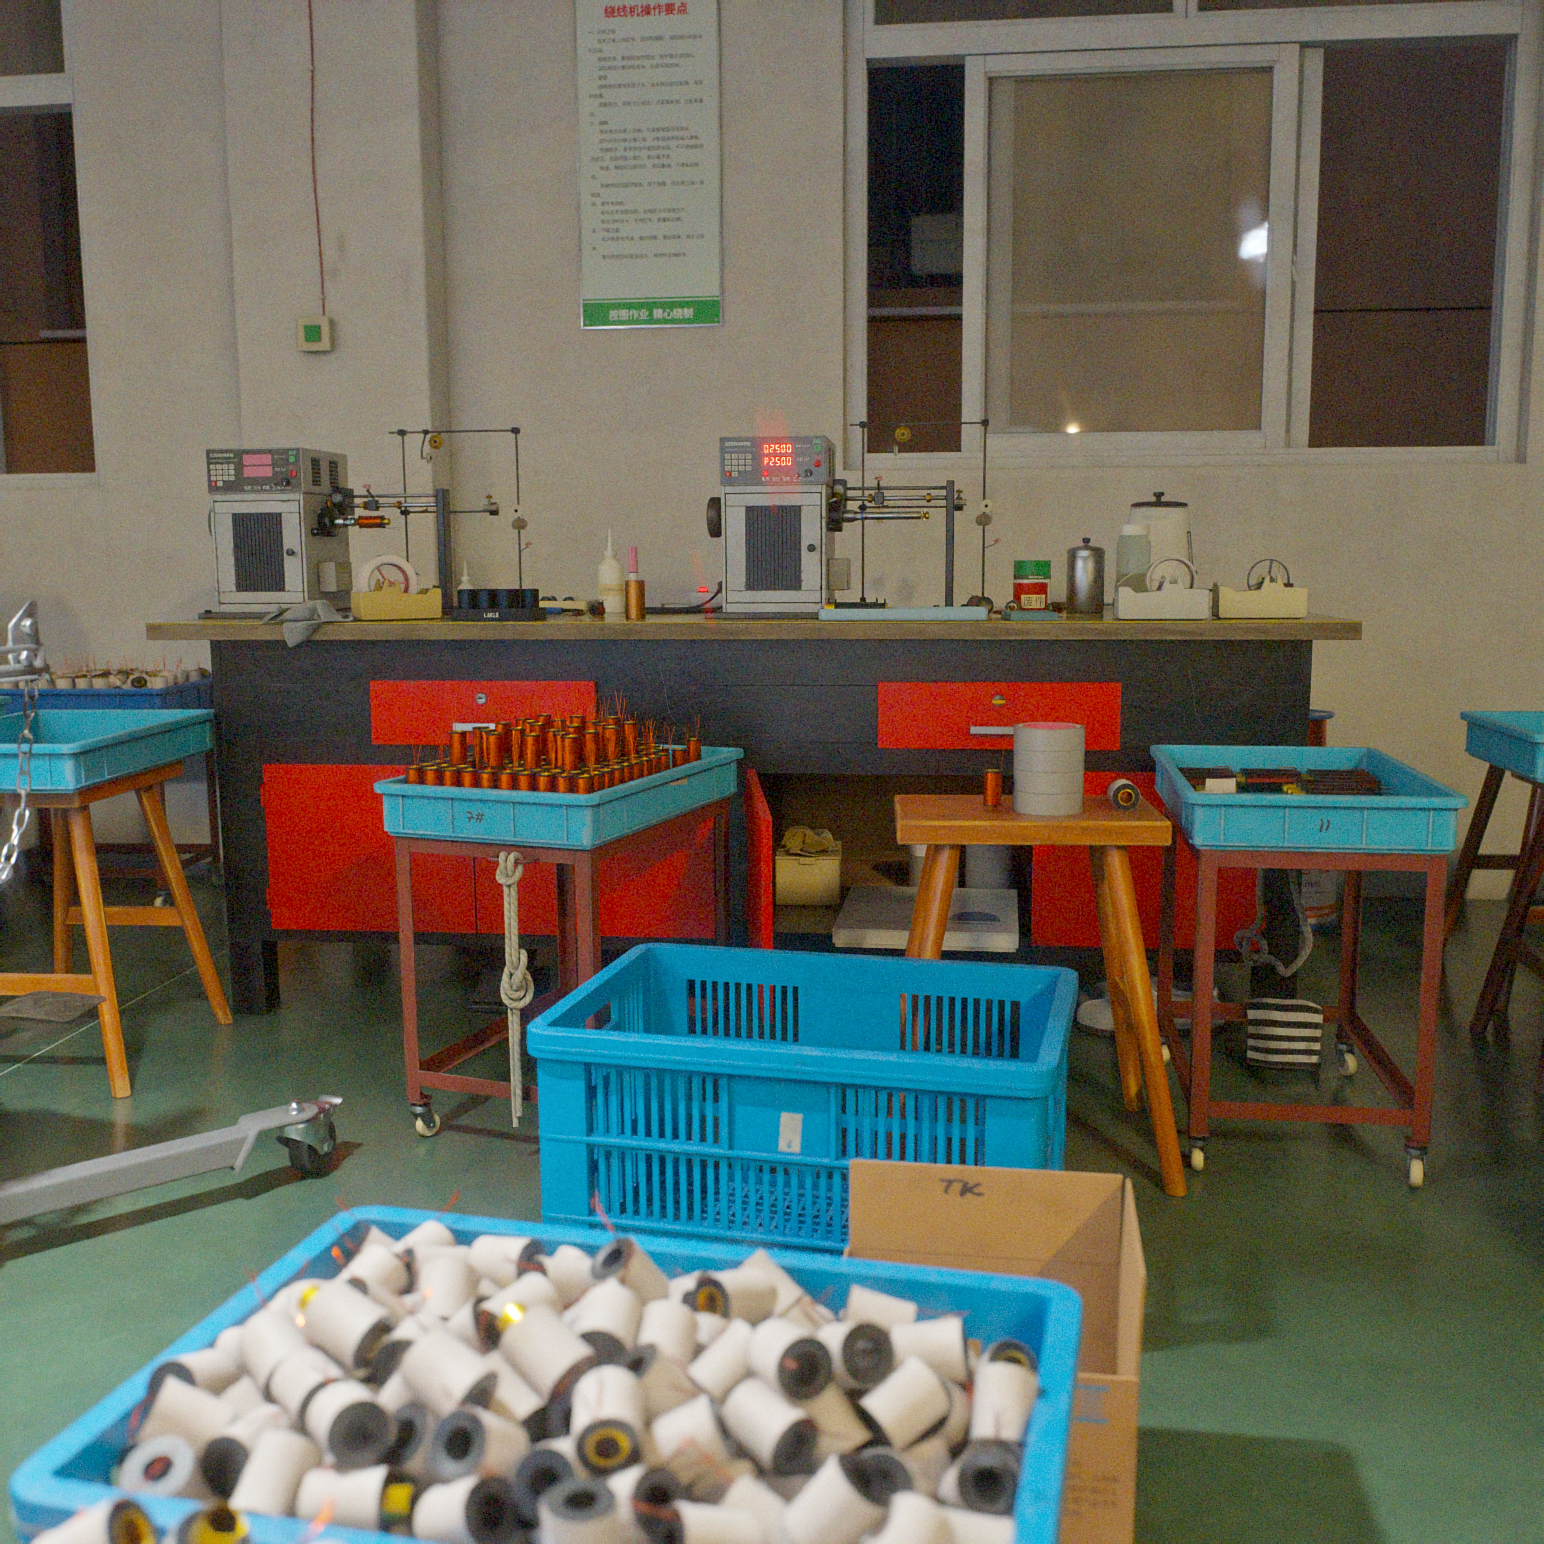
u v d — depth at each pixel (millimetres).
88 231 4079
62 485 4255
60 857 2848
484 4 3876
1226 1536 1390
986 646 2736
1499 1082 2572
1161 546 3131
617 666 2818
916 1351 1009
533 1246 1153
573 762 2230
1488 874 3912
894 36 3831
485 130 3922
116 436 4154
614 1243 1122
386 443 3910
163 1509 874
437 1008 3039
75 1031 2903
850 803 3483
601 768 2273
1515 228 3735
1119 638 2659
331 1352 997
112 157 4042
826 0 3782
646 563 4041
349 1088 2584
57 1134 2382
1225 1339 1740
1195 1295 1844
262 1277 1158
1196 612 2674
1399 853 2088
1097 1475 1285
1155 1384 1647
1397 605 3840
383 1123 2424
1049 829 2122
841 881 3259
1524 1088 2542
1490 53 5155
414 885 2907
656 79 3849
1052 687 2716
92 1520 726
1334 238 5299
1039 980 2001
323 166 3824
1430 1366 1677
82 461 5932
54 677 3879
